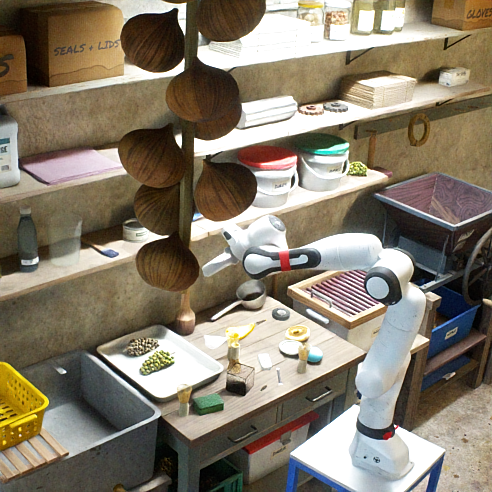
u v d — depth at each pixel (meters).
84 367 3.034
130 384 2.954
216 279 3.479
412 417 4.016
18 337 2.881
